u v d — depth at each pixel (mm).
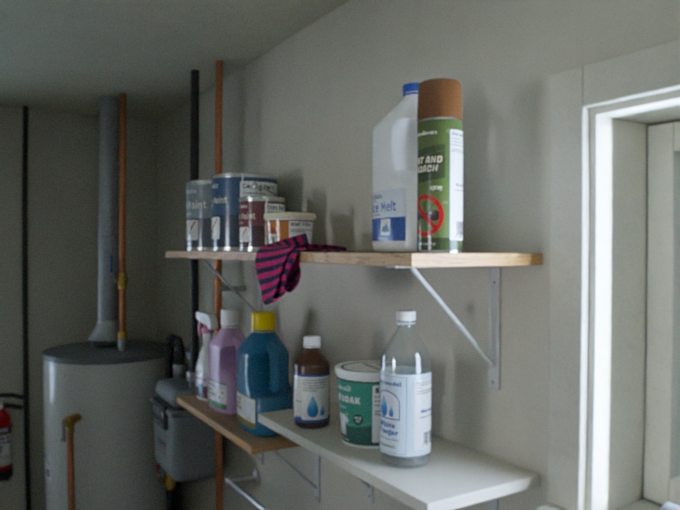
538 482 984
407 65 1275
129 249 2785
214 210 1605
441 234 898
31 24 1600
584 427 909
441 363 1189
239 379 1540
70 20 1577
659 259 939
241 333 1703
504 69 1050
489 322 1077
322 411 1246
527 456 1009
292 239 1298
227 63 1963
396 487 936
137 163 2799
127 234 2780
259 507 1674
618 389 930
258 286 1889
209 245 1736
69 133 2654
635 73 828
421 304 1240
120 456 2218
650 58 809
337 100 1508
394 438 1015
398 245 985
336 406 1424
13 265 2551
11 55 1857
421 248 914
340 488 1501
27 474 2535
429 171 902
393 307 1319
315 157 1600
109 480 2204
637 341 952
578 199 908
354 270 1446
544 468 979
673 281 922
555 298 944
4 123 2528
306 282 1642
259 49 1825
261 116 1879
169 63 1959
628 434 944
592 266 905
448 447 1126
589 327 910
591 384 907
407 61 1275
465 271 1133
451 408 1165
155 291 2845
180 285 2553
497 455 1065
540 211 987
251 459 1951
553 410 946
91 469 2192
